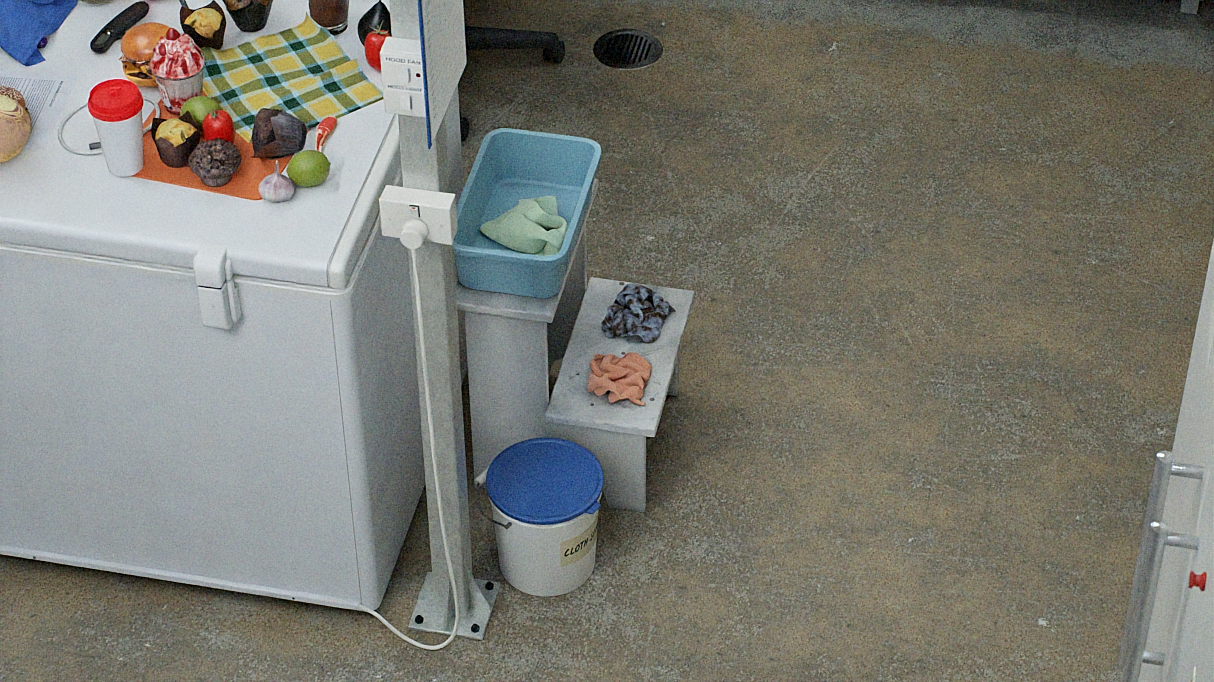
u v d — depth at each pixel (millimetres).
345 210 4285
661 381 4898
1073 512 4989
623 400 4859
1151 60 6068
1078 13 6208
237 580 4767
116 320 4379
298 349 4335
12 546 4836
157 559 4775
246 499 4613
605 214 5654
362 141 4421
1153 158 5796
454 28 3986
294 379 4385
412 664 4710
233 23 4676
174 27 4667
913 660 4715
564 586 4817
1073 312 5415
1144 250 5562
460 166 4921
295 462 4522
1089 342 5346
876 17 6197
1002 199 5690
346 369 4348
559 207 4883
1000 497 5019
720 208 5669
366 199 4304
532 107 5938
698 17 6198
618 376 4876
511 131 4880
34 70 4572
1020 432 5151
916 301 5441
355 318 4309
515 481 4743
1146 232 5606
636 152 5815
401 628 4774
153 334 4383
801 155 5806
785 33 6150
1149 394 5231
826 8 6225
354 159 4385
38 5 4697
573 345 4972
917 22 6182
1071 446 5122
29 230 4264
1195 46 6108
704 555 4907
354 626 4777
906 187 5721
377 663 4712
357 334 4336
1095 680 4679
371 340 4434
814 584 4852
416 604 4807
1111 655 4723
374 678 4685
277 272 4210
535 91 5983
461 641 4750
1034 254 5553
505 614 4798
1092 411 5195
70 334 4425
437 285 4240
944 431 5154
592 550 4821
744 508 4998
